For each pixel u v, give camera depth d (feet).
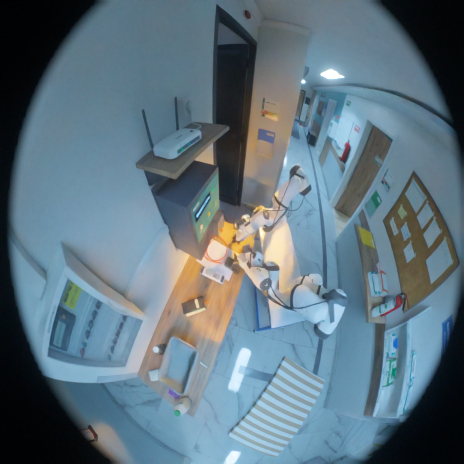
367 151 5.645
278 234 4.677
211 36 1.280
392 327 1.655
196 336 2.346
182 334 2.320
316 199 9.976
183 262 3.139
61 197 0.394
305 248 7.315
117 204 1.113
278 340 4.667
